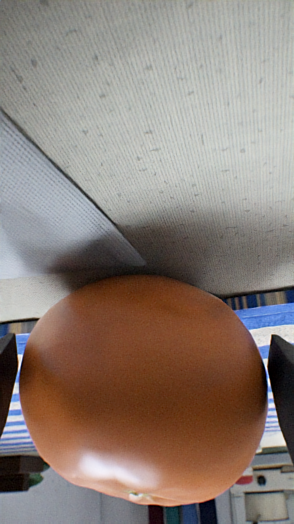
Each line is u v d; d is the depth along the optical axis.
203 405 0.100
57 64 0.064
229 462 0.106
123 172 0.087
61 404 0.102
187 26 0.060
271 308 0.148
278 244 0.118
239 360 0.107
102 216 0.100
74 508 1.859
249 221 0.107
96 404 0.098
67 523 1.778
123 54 0.063
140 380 0.098
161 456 0.098
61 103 0.071
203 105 0.073
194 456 0.100
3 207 0.094
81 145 0.080
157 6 0.057
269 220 0.107
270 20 0.060
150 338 0.101
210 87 0.070
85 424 0.099
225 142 0.081
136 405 0.097
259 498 1.762
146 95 0.070
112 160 0.084
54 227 0.103
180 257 0.122
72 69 0.065
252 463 1.518
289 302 0.144
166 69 0.066
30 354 0.115
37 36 0.060
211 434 0.101
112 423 0.098
